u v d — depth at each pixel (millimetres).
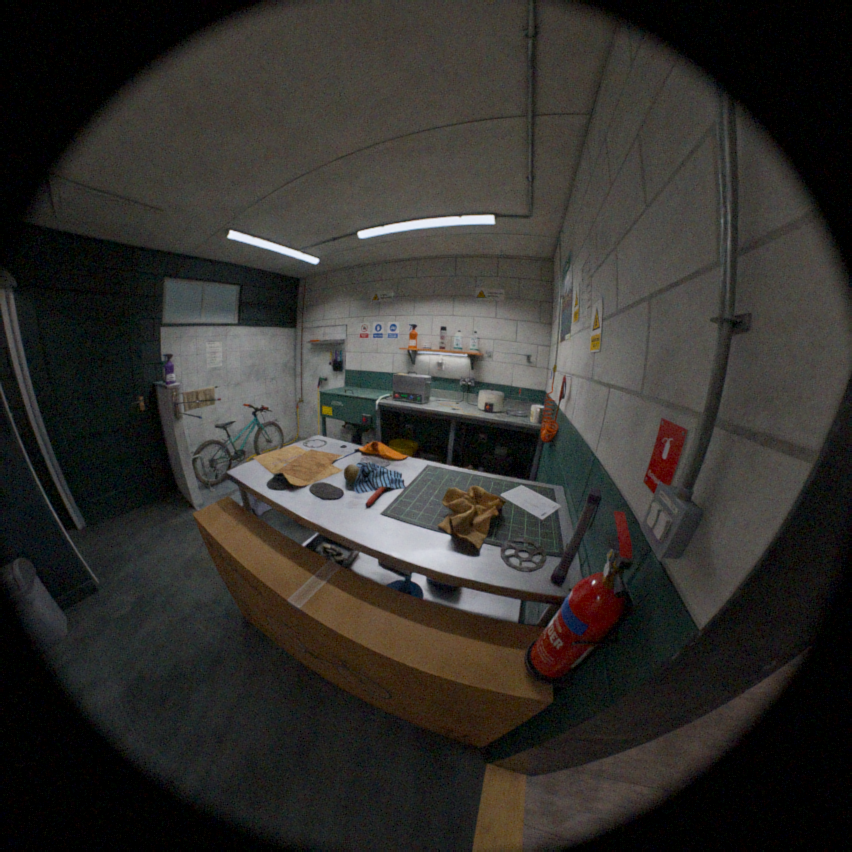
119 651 472
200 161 615
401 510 831
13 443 379
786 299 91
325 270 2900
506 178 973
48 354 703
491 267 2255
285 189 1041
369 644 444
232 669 635
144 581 849
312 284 3087
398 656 420
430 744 501
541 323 2223
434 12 226
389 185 1145
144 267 1224
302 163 839
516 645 441
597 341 760
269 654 773
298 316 3293
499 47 296
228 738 384
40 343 646
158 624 671
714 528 163
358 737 505
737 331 153
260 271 2497
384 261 2645
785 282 90
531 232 1573
